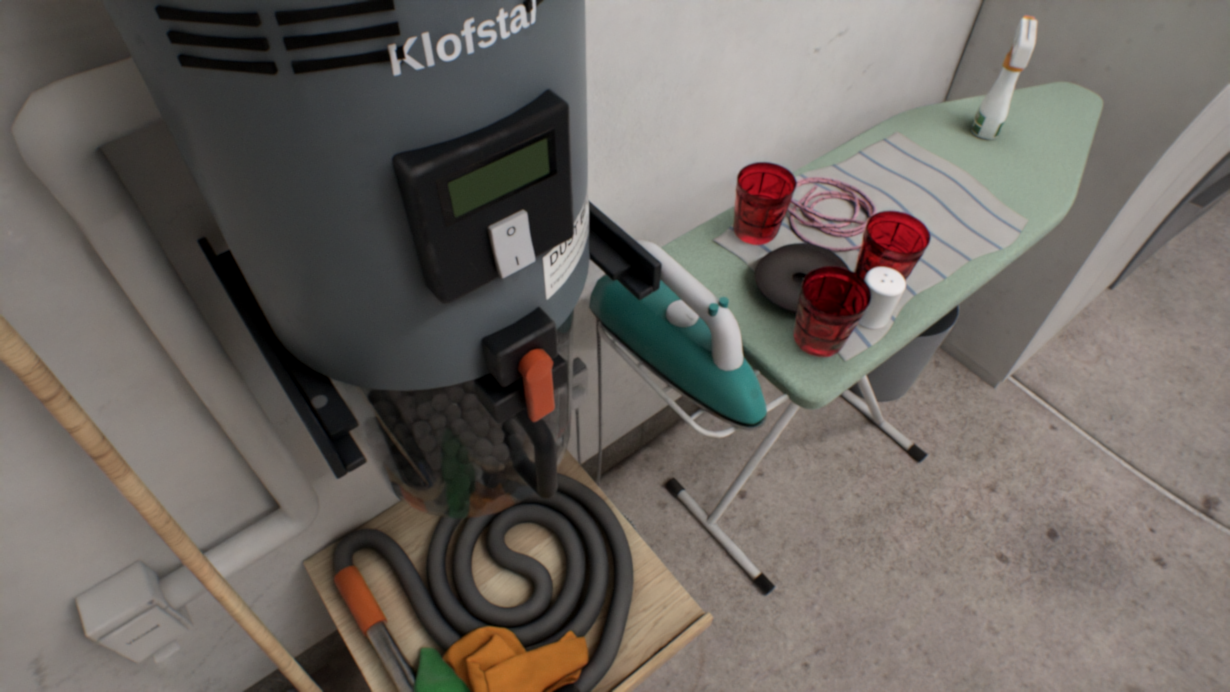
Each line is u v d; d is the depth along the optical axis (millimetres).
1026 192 1161
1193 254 2301
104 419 823
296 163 441
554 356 636
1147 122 1363
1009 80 1171
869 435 1898
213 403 839
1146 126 1367
